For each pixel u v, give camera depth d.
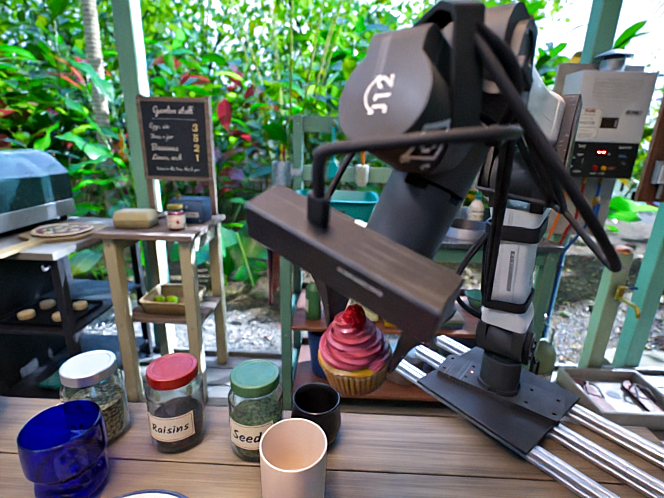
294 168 1.726
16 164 1.548
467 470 0.505
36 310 1.610
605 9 1.571
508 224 0.477
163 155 1.733
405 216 0.249
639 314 1.691
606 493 0.456
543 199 0.434
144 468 0.491
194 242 1.529
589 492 0.461
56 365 1.782
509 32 0.229
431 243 0.255
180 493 0.459
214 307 1.811
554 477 0.494
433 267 0.179
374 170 1.738
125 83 1.715
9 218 1.475
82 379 0.484
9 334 1.600
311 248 0.190
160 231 1.505
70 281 1.937
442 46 0.198
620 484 0.495
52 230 1.531
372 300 0.181
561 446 0.550
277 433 0.462
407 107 0.183
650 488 0.469
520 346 0.542
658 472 0.511
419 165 0.217
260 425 0.488
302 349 1.973
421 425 0.582
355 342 0.296
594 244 0.324
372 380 0.304
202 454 0.516
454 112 0.197
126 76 1.706
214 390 1.825
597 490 0.463
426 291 0.167
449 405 0.621
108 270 1.530
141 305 1.774
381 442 0.547
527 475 0.500
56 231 1.508
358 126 0.200
